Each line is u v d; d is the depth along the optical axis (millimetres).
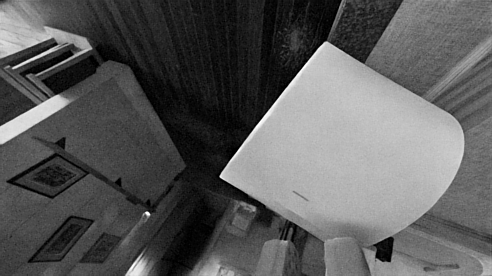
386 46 174
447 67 171
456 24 149
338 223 129
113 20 1408
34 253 1680
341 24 174
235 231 3643
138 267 3569
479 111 172
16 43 1751
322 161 116
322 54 126
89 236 2121
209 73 1453
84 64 1692
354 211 122
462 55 162
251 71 1296
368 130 114
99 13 1408
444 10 146
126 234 2677
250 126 1783
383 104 121
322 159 116
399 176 114
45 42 1708
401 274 963
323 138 114
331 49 134
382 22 163
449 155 117
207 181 3670
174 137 2617
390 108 121
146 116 2146
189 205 4625
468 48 157
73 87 1579
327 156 115
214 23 1135
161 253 4223
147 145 2362
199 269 3293
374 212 119
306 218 136
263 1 956
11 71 1452
